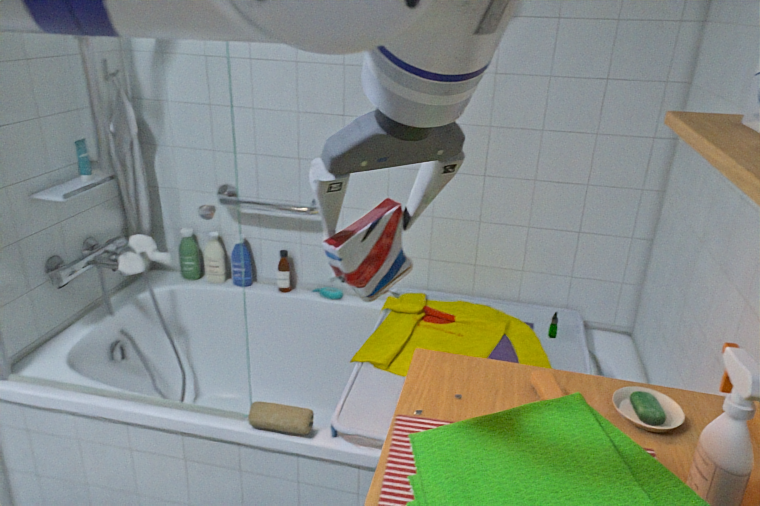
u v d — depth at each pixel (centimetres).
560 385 107.3
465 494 68.3
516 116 171.8
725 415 78.1
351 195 192.6
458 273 194.4
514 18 162.4
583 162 172.4
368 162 54.1
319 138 187.8
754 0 122.7
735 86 126.4
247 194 201.1
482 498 68.0
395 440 92.1
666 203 167.1
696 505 68.0
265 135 191.6
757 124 76.4
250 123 191.2
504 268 190.2
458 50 41.4
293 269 208.1
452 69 42.8
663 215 168.6
